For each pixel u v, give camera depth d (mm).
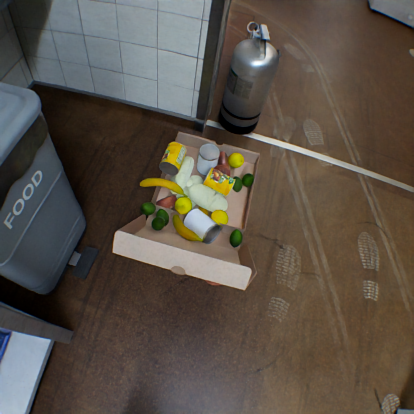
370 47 1950
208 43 951
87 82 1238
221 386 894
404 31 2231
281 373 930
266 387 905
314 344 985
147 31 962
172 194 1187
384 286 1112
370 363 967
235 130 1337
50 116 1305
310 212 1227
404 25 2302
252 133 1384
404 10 2150
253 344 967
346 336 1007
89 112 1338
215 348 949
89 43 1053
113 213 1125
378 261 1160
